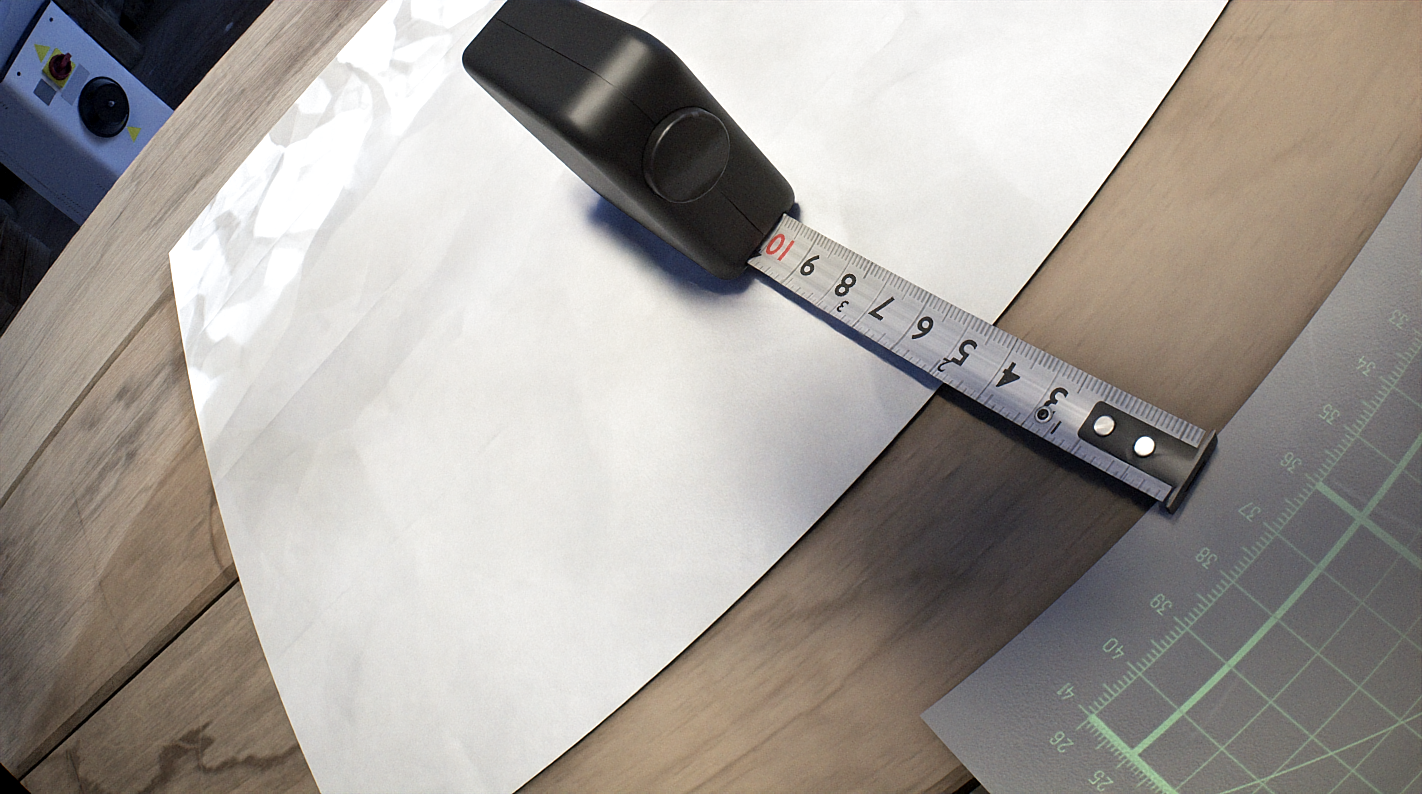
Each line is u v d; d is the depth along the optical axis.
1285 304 0.139
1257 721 0.093
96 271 0.382
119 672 0.198
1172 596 0.114
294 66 0.391
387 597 0.181
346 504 0.206
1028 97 0.194
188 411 0.268
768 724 0.131
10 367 0.380
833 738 0.125
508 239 0.244
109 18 3.170
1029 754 0.107
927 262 0.180
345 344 0.248
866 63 0.223
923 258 0.181
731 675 0.141
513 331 0.221
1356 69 0.158
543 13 0.188
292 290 0.279
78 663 0.207
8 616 0.241
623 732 0.139
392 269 0.260
